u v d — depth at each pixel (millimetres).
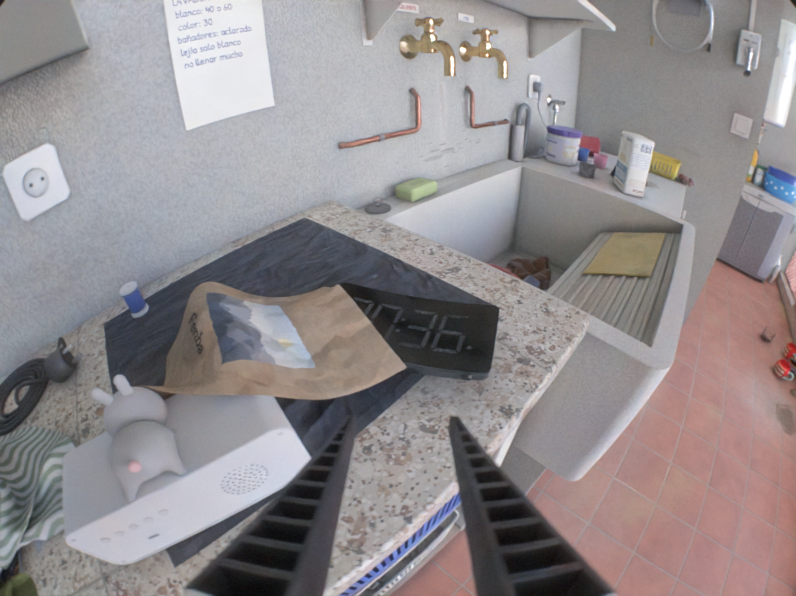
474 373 243
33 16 95
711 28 600
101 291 379
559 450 496
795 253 1571
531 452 558
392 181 713
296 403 266
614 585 650
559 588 52
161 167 379
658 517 784
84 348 322
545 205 914
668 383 1226
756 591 433
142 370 294
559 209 884
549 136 956
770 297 1616
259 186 510
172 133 368
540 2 549
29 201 245
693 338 1417
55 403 248
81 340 334
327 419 254
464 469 102
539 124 1051
